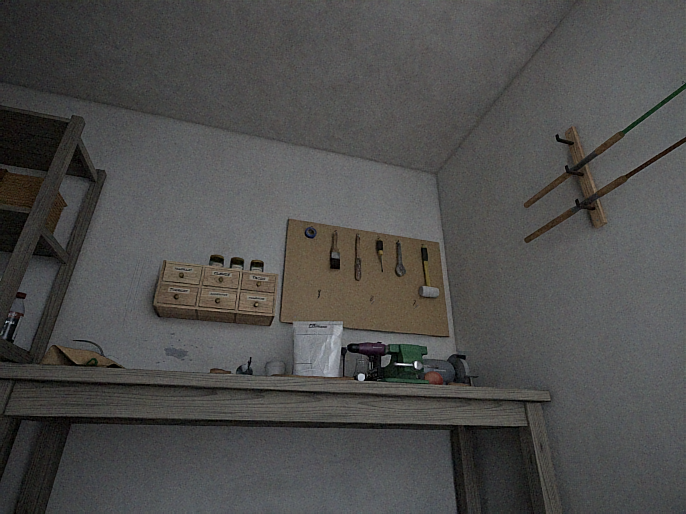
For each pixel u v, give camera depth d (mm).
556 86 1637
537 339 1551
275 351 1810
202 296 1646
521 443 1422
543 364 1504
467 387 1354
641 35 1291
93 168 1801
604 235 1324
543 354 1511
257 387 1152
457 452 1790
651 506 1071
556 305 1482
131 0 1600
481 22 1675
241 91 2012
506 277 1781
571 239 1455
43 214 1382
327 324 1520
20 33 1733
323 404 1225
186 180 2046
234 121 2200
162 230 1894
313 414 1204
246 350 1773
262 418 1157
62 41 1766
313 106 2098
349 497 1645
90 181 1890
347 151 2420
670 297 1096
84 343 1595
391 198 2412
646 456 1101
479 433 1817
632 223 1233
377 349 1713
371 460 1733
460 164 2317
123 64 1872
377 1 1598
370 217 2302
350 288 2031
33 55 1831
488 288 1898
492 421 1371
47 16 1663
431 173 2609
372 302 2011
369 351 1703
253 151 2253
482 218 2026
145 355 1643
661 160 1172
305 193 2236
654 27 1250
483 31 1711
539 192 1563
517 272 1715
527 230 1689
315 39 1750
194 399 1125
